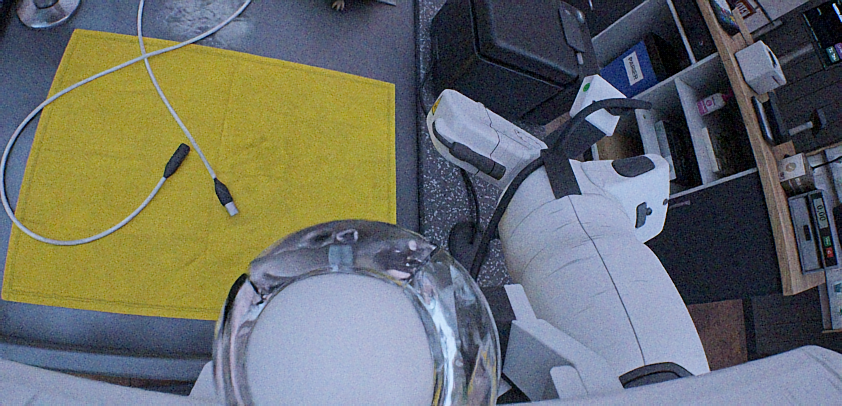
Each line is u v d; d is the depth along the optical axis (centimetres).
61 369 22.1
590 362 7.4
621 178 23.9
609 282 16.5
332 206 41.3
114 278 29.1
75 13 32.1
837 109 207.4
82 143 30.3
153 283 30.8
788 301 231.6
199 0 39.8
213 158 36.5
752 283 113.5
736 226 122.0
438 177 47.3
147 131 33.8
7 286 23.8
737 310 258.9
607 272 16.9
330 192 41.6
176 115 35.3
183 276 32.3
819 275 126.0
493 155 29.2
